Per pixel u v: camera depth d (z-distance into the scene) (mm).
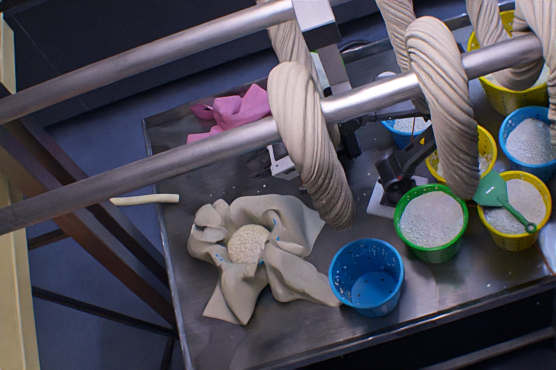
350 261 2296
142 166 1341
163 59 1451
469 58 1286
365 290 2348
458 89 1228
